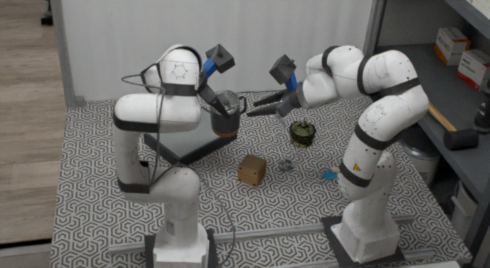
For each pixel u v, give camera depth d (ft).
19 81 12.072
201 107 6.439
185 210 4.264
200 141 5.938
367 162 4.062
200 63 4.191
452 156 5.762
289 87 4.830
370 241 4.706
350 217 4.907
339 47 4.469
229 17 6.389
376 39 7.390
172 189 4.147
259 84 6.979
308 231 5.168
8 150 10.260
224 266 4.816
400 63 4.030
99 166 5.723
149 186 4.074
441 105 6.513
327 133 6.436
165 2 6.123
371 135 3.928
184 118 3.769
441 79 6.986
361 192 4.275
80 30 6.121
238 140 6.220
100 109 6.506
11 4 14.952
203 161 5.896
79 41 6.195
